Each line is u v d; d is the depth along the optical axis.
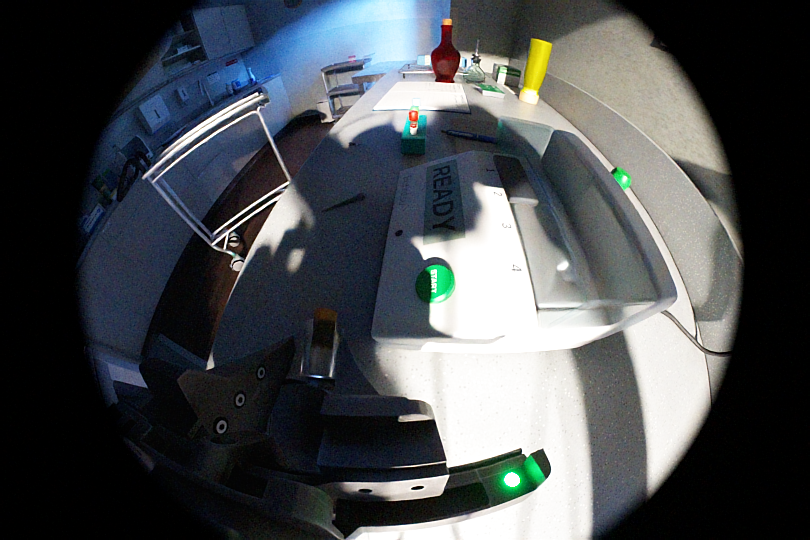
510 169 0.098
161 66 0.556
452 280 0.100
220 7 0.696
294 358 0.136
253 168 2.045
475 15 0.531
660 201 0.182
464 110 0.363
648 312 0.055
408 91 0.454
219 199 1.690
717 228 0.082
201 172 1.336
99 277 0.452
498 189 0.128
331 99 2.288
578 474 0.075
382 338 0.106
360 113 0.383
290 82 2.122
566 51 0.325
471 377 0.127
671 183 0.153
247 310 0.157
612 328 0.076
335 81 2.190
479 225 0.115
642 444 0.069
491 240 0.107
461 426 0.110
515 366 0.128
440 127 0.323
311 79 2.129
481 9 0.498
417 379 0.129
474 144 0.281
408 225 0.139
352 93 2.361
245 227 1.483
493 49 0.661
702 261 0.109
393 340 0.106
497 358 0.133
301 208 0.222
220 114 0.758
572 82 0.354
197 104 1.312
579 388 0.112
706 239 0.102
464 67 0.658
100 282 0.459
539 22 0.377
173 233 1.135
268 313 0.155
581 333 0.080
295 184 0.250
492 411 0.113
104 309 0.475
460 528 0.068
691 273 0.128
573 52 0.300
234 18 0.962
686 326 0.113
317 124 2.574
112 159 0.546
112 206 0.518
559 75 0.399
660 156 0.164
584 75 0.299
